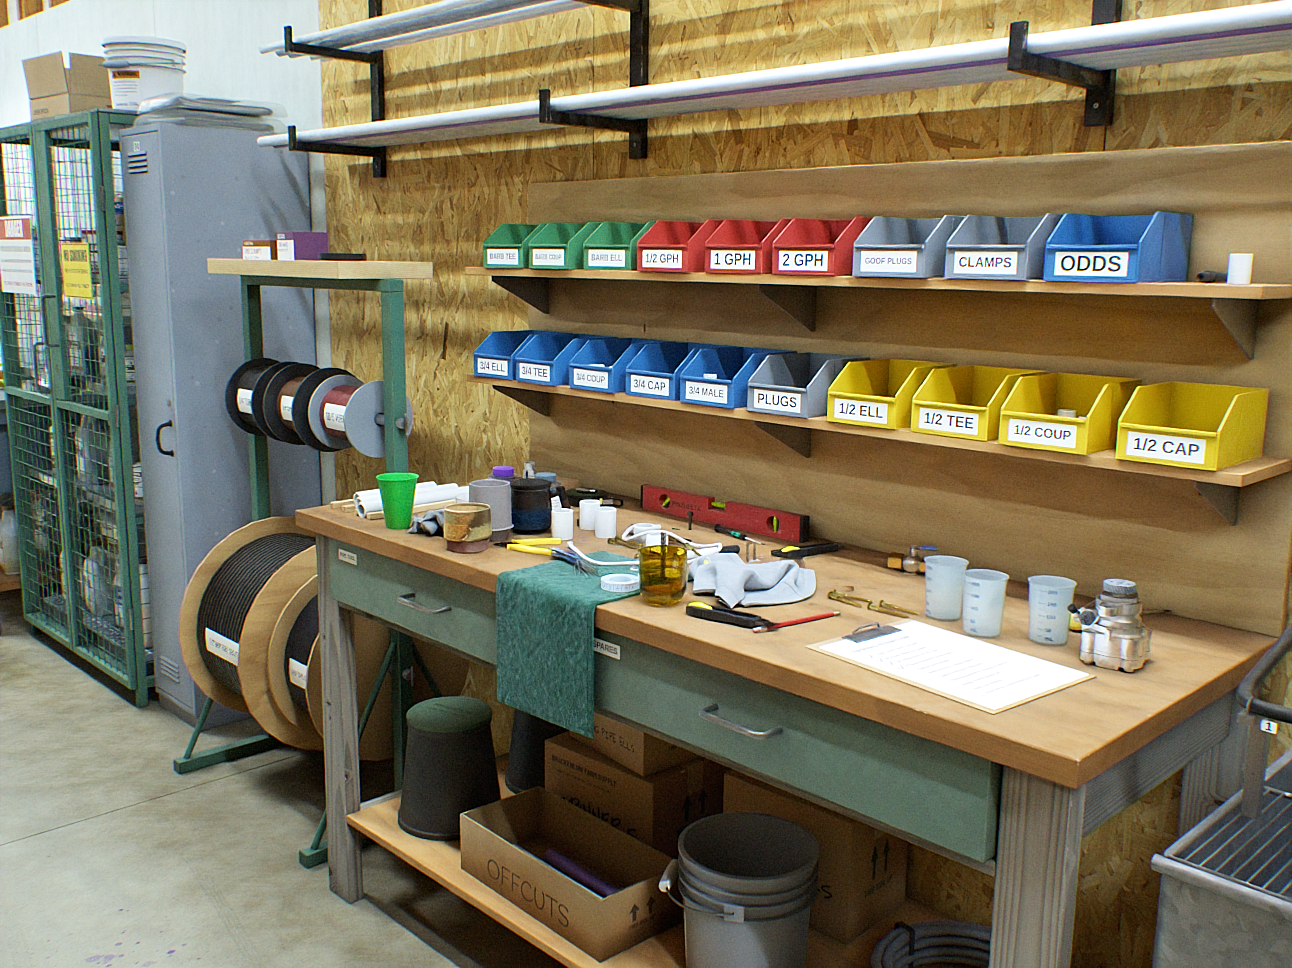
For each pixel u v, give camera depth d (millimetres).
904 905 2305
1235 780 1817
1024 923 1441
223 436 3568
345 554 2466
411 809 2563
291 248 3000
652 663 1831
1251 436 1701
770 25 2332
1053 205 1944
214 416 3540
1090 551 1970
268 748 3530
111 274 3584
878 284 1971
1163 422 1814
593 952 2115
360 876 2698
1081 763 1335
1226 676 1632
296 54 3330
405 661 2956
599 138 2715
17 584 4558
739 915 1947
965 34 2039
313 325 3724
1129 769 1556
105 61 3681
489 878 2346
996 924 1470
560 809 2479
